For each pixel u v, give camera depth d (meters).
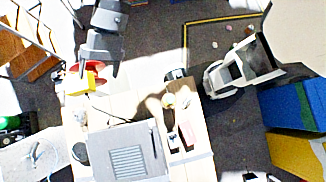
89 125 0.711
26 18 1.114
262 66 0.477
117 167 0.539
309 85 0.856
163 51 1.531
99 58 0.360
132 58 1.527
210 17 1.580
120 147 0.550
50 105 1.476
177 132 0.701
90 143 0.553
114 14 0.311
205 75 0.959
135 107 0.720
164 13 1.594
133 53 1.534
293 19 0.232
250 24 1.566
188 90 0.726
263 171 1.339
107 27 0.320
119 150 0.547
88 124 0.712
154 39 1.551
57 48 1.498
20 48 1.068
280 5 0.248
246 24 1.566
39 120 1.455
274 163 1.300
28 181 0.688
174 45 1.538
